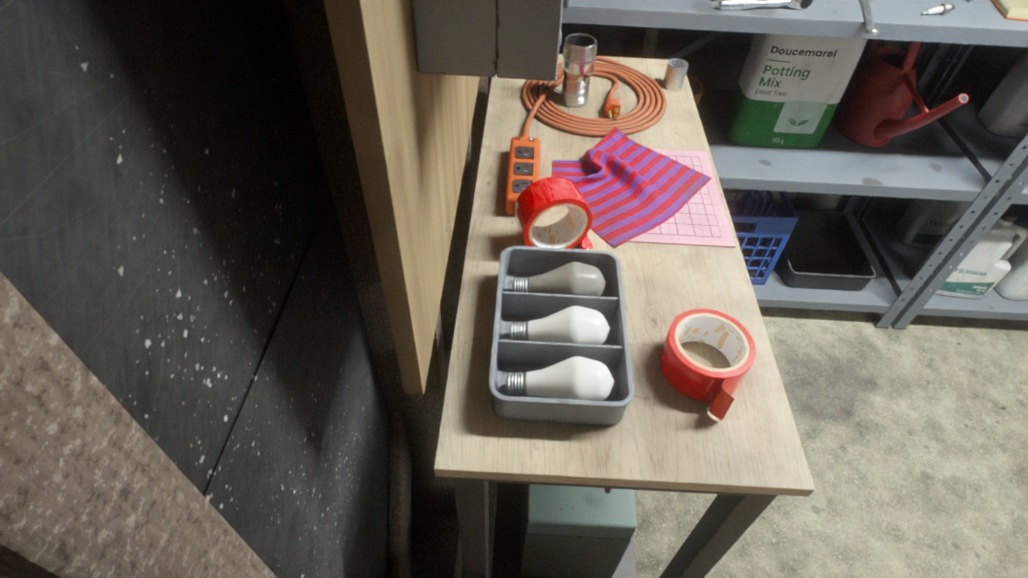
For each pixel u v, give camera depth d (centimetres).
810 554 139.7
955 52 164.3
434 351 75.3
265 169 41.8
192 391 34.1
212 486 36.6
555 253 76.5
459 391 67.0
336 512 64.0
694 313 69.5
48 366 12.4
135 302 28.6
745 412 66.4
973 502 149.8
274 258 44.1
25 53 21.7
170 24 30.0
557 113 106.6
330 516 61.9
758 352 72.2
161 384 31.1
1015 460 158.3
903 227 200.2
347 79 30.2
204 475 36.0
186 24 31.4
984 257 171.4
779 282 186.4
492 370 63.1
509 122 105.5
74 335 24.9
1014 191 147.0
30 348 12.0
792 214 166.5
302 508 53.1
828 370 176.4
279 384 46.0
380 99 31.8
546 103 108.6
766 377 69.7
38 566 12.6
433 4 37.8
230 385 38.5
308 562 55.6
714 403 64.6
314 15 43.9
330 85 48.1
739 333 67.7
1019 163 140.9
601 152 95.2
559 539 98.1
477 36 39.3
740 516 70.1
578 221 81.6
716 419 65.7
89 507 13.9
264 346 43.3
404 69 37.3
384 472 87.1
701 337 72.3
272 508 46.2
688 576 87.8
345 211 58.2
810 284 182.9
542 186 77.5
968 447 160.4
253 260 40.7
